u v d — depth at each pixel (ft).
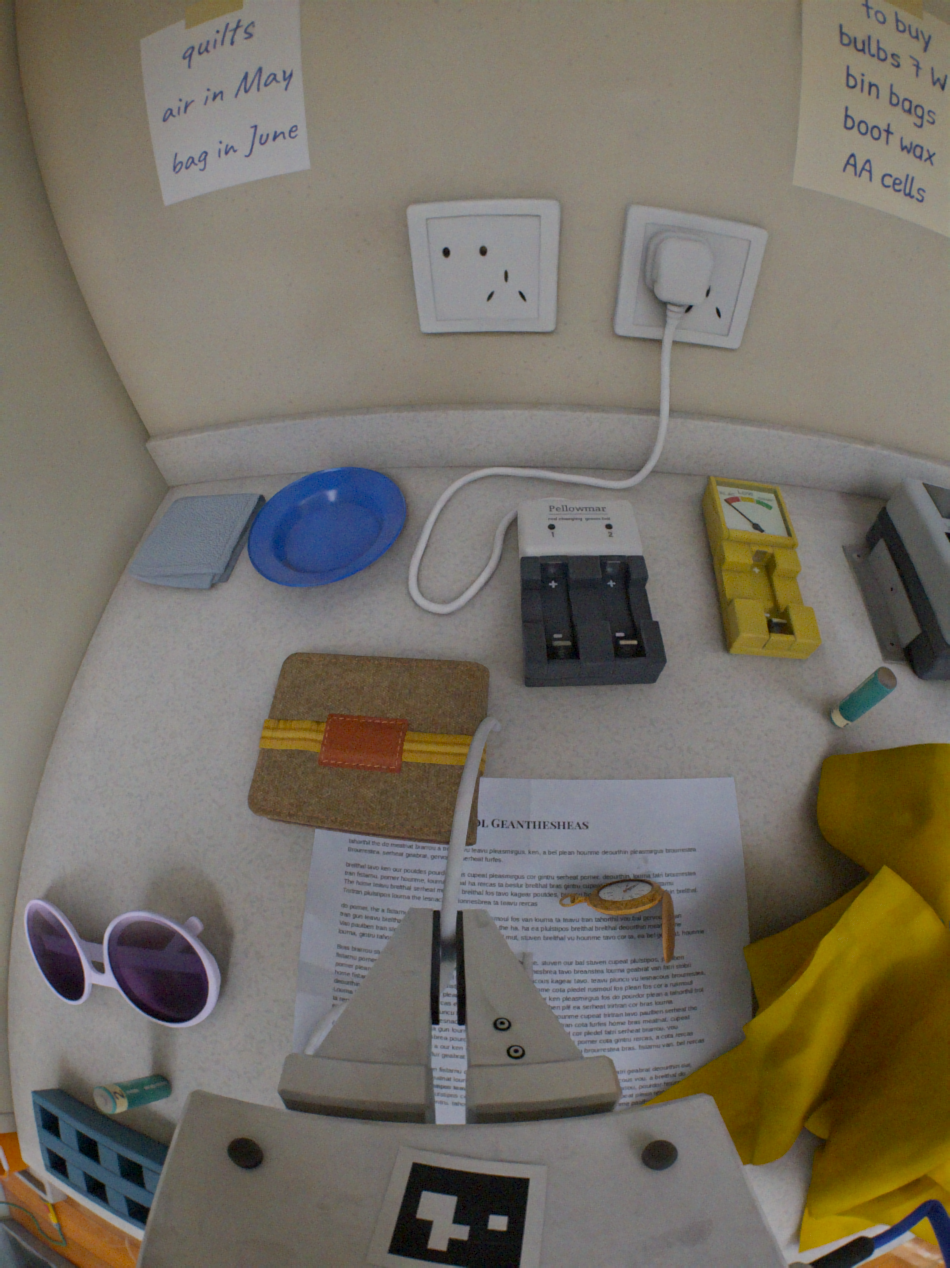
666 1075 0.534
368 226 0.718
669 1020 0.581
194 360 0.932
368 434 1.108
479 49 0.422
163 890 0.676
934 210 0.496
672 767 0.793
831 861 0.689
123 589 1.026
